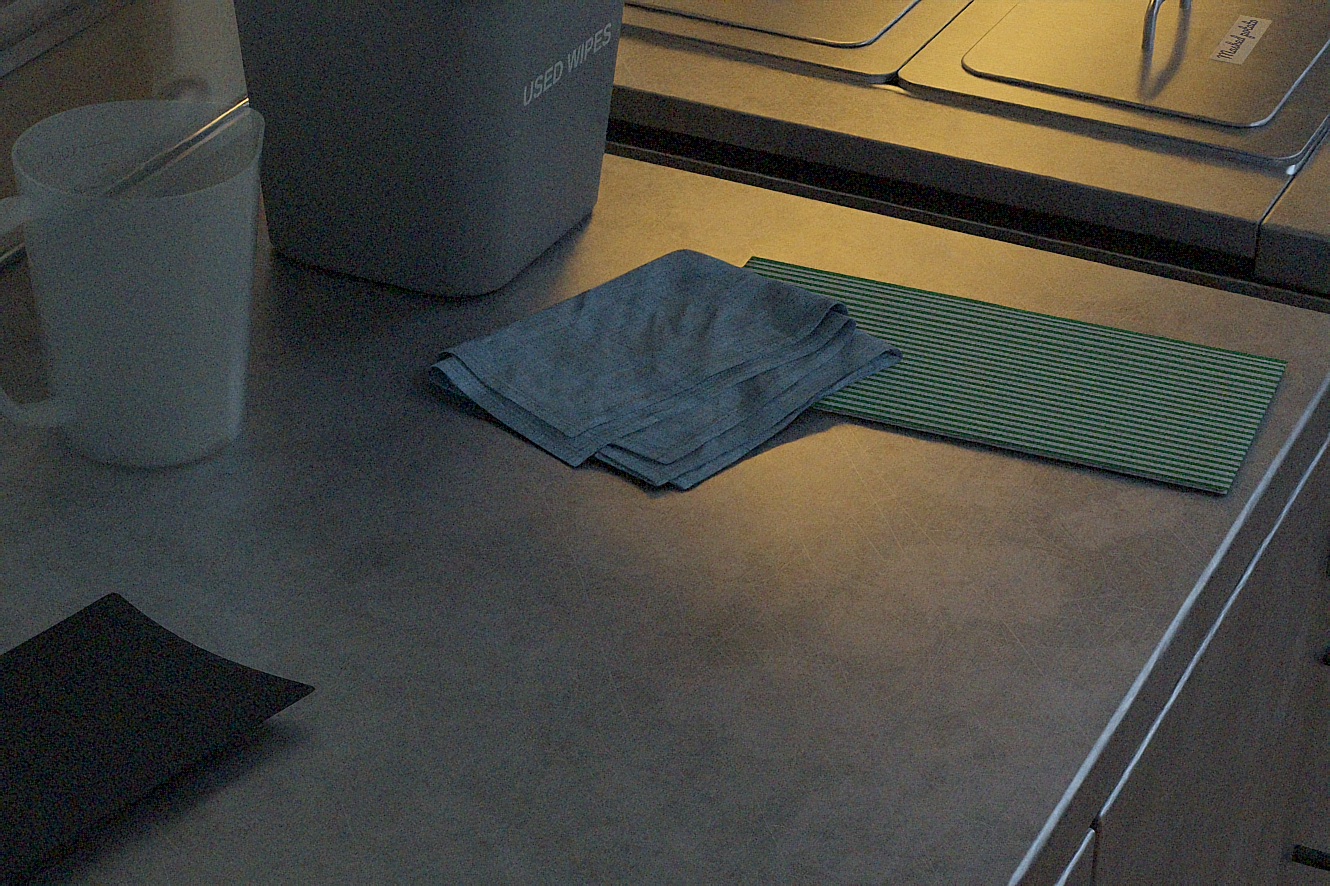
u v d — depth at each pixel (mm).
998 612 1494
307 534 1535
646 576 1512
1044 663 1458
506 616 1478
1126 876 1512
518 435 1625
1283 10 2191
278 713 1404
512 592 1496
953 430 1637
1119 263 1971
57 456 1592
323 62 1703
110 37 1925
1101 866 1455
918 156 1998
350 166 1731
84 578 1495
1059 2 2190
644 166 1913
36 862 1294
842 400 1661
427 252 1738
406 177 1718
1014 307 1767
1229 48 2128
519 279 1778
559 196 1795
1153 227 1951
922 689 1436
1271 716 1777
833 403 1658
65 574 1497
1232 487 1602
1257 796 1797
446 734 1394
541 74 1719
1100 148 2006
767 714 1415
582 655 1452
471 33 1657
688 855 1324
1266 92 2066
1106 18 2168
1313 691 2129
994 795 1368
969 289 1784
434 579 1504
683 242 1825
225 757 1374
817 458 1614
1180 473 1606
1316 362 1722
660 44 2130
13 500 1554
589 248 1814
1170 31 2151
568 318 1712
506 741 1391
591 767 1376
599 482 1587
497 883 1304
